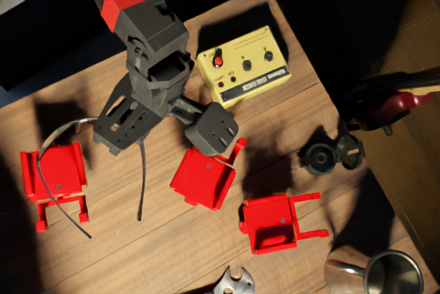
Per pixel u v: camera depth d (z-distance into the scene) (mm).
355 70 1701
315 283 834
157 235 808
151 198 815
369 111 1170
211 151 553
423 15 1787
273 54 829
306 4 1731
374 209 865
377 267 850
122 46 1467
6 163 791
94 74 830
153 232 808
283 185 849
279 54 830
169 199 819
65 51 1411
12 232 779
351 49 1732
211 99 852
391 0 1778
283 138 860
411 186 1694
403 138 1713
